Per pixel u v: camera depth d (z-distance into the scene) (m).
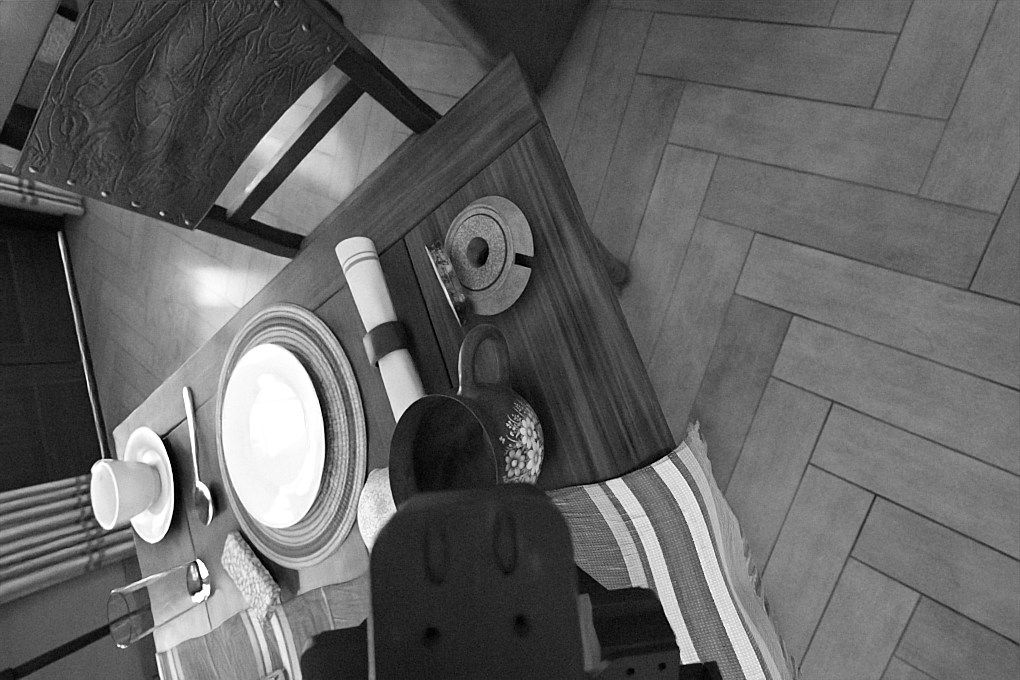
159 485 0.681
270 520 0.539
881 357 0.862
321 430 0.494
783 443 0.941
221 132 0.674
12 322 2.265
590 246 0.371
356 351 0.496
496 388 0.339
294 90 0.649
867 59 0.862
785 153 0.928
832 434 0.901
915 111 0.831
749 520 0.974
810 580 0.924
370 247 0.454
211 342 0.626
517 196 0.400
